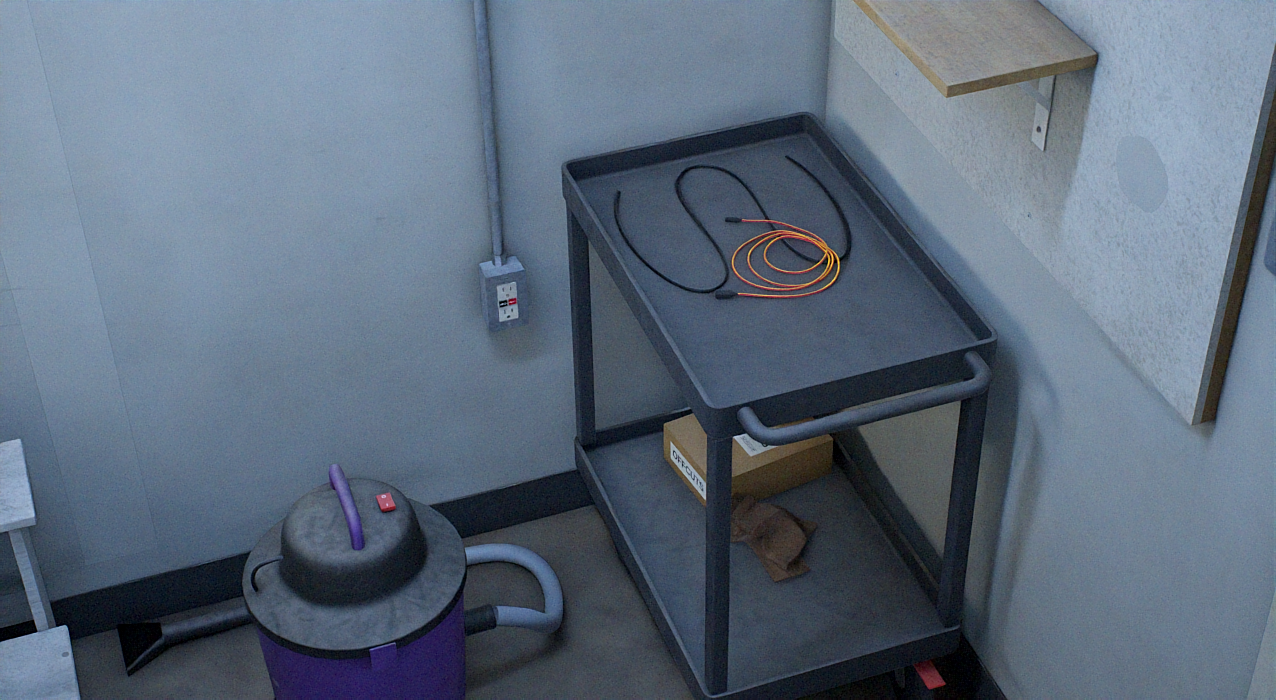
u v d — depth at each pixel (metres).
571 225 3.108
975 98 2.648
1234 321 2.224
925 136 2.826
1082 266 2.470
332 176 2.990
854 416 2.578
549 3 2.944
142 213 2.915
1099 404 2.576
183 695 3.252
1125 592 2.627
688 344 2.754
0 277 2.897
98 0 2.696
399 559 2.881
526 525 3.562
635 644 3.324
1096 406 2.585
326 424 3.274
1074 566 2.754
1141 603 2.592
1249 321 2.201
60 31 2.704
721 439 2.622
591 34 3.002
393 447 3.355
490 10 2.916
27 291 2.925
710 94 3.148
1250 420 2.244
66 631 3.032
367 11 2.846
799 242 2.949
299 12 2.810
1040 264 2.644
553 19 2.963
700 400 2.609
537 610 3.391
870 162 3.120
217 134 2.880
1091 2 2.309
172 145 2.865
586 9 2.973
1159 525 2.498
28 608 3.171
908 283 2.862
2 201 2.824
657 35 3.045
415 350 3.247
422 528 3.014
